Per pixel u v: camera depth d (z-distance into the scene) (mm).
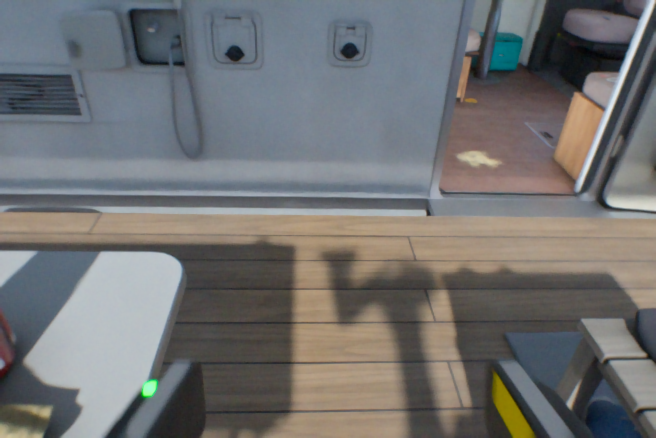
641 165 1827
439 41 1595
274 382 1165
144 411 102
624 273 1586
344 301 1419
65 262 448
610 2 3496
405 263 1586
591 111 2027
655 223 1866
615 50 3045
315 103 1703
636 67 1706
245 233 1694
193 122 1724
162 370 1180
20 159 1776
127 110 1686
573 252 1677
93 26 1452
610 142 1862
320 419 1084
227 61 1591
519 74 3628
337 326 1332
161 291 420
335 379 1180
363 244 1667
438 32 1577
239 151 1799
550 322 1377
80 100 1646
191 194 1899
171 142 1765
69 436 302
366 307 1402
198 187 1882
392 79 1664
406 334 1317
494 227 1793
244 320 1337
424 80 1671
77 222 1709
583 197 1997
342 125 1757
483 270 1571
